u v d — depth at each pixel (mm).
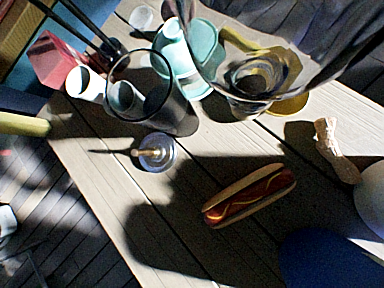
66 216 1280
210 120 223
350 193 170
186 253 212
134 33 283
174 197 226
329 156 164
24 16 296
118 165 261
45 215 1353
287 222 182
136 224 239
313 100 188
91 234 1188
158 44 168
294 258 148
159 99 149
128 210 246
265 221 189
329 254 127
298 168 185
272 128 198
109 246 1130
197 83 226
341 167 160
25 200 1454
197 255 207
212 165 215
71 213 1269
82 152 287
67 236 1255
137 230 237
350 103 177
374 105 170
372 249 158
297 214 180
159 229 227
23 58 348
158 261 222
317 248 139
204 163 218
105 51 261
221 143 215
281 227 183
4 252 1454
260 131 202
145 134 252
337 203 170
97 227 1179
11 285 1378
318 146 170
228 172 208
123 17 295
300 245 153
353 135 173
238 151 207
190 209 217
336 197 171
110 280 1100
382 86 775
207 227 208
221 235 202
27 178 1477
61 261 1245
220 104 221
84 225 1218
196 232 211
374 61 797
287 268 152
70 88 215
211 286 198
